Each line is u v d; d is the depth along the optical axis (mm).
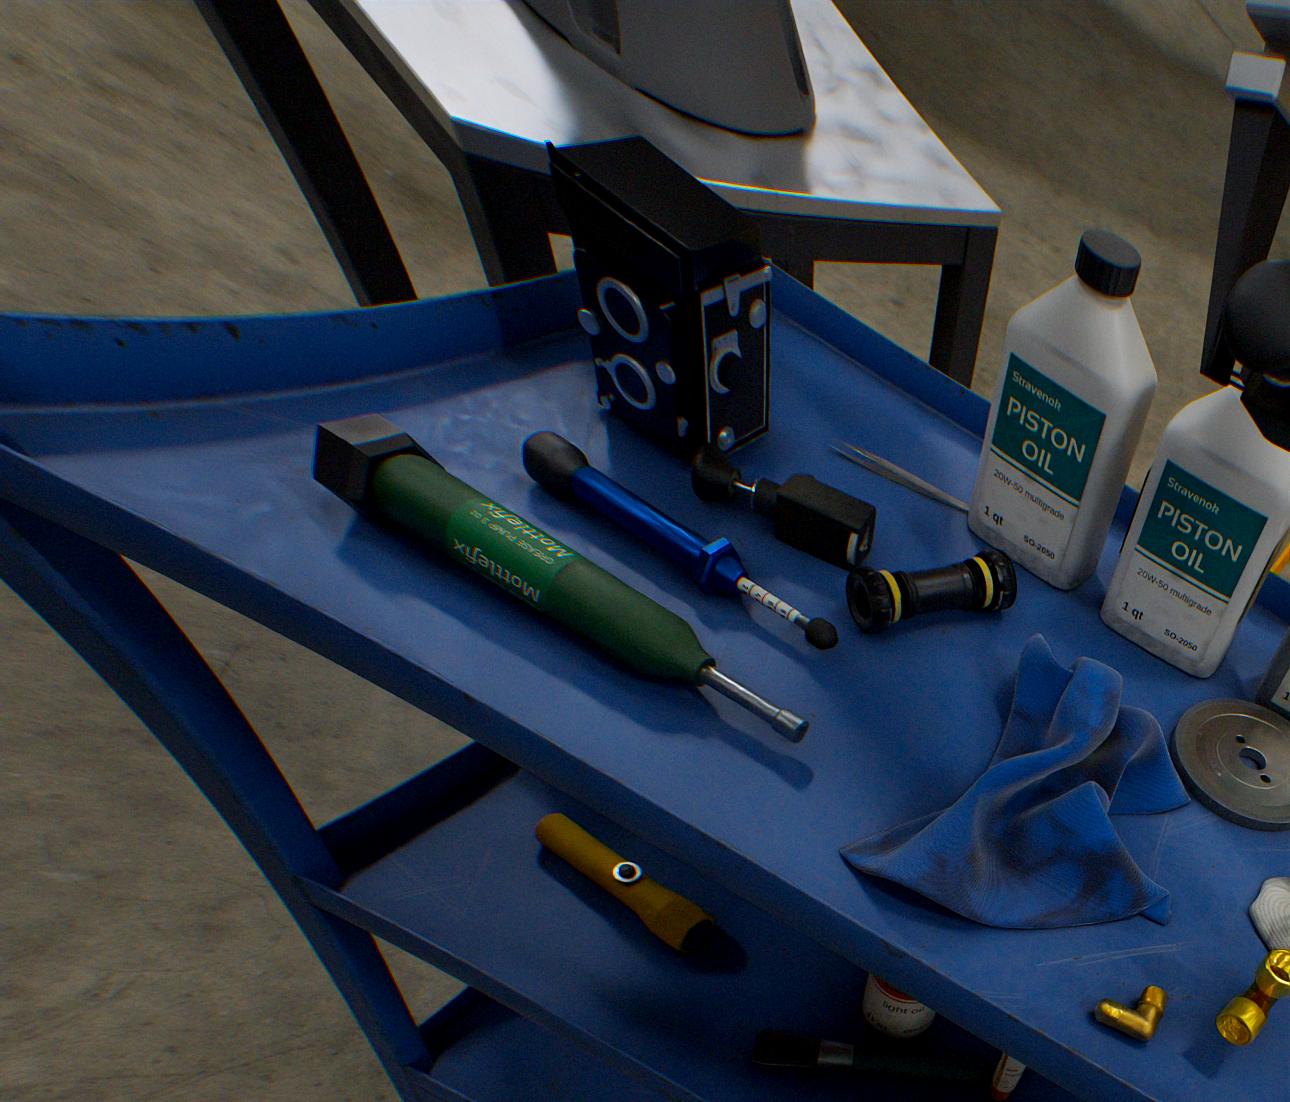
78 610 645
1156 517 746
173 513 611
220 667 1521
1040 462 766
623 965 899
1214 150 3980
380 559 636
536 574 619
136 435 632
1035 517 798
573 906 915
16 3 2076
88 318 622
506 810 947
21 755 1393
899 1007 896
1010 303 2865
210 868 1364
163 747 1437
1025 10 3960
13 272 1788
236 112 2142
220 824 1398
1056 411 735
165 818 1387
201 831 1388
